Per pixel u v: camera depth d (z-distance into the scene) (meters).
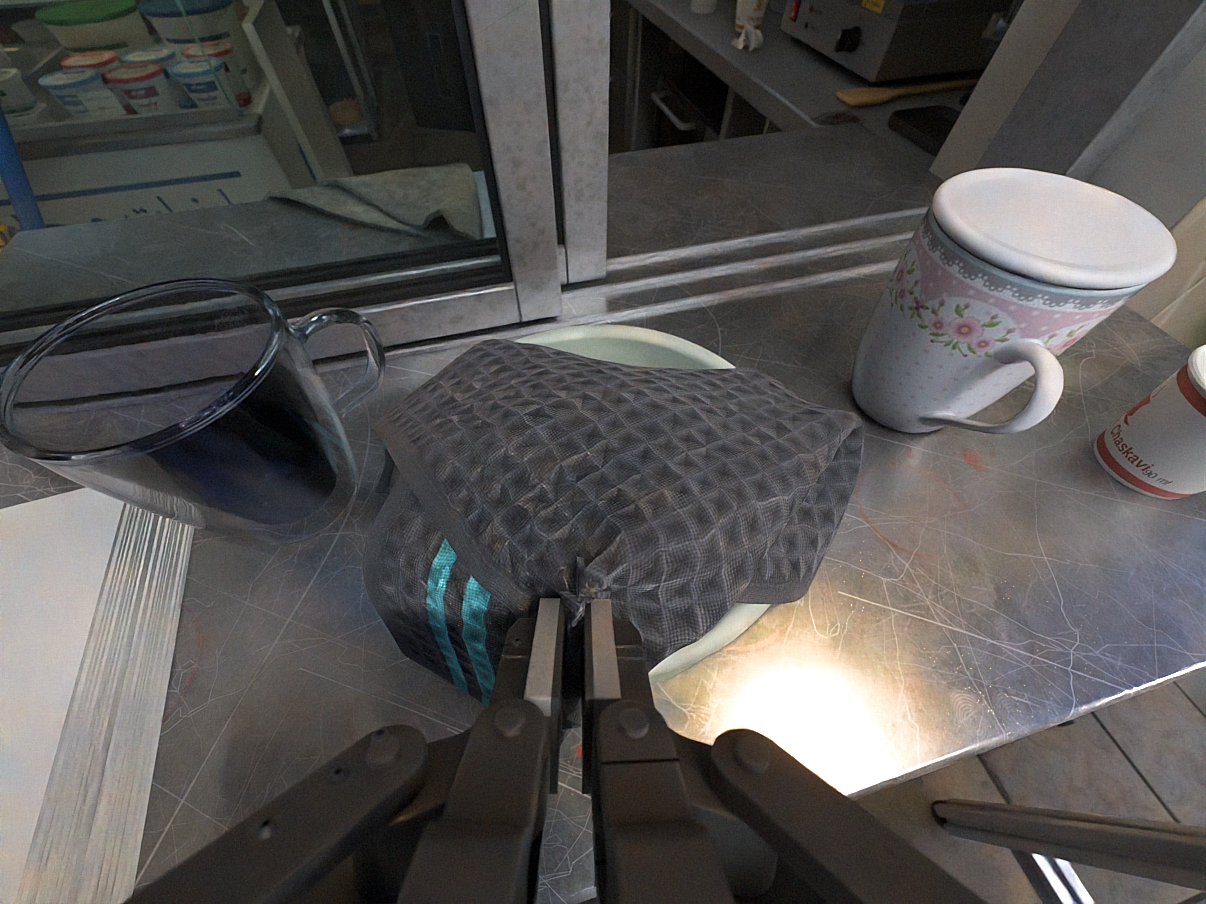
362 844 0.061
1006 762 0.971
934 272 0.194
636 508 0.121
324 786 0.064
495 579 0.125
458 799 0.063
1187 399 0.209
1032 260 0.166
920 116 0.680
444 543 0.135
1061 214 0.185
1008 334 0.186
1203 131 0.278
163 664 0.192
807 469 0.144
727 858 0.068
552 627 0.103
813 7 0.809
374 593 0.150
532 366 0.186
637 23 1.258
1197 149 0.282
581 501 0.127
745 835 0.066
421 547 0.137
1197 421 0.207
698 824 0.057
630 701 0.081
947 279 0.189
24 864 0.130
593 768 0.078
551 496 0.130
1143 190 0.309
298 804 0.061
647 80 1.336
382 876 0.066
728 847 0.068
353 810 0.061
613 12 1.334
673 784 0.066
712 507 0.123
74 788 0.146
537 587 0.122
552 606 0.112
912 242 0.209
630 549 0.111
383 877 0.066
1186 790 0.942
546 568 0.118
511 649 0.101
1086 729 1.004
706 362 0.211
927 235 0.196
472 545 0.130
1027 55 0.353
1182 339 0.437
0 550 0.184
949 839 0.901
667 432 0.146
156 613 0.196
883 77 0.731
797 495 0.139
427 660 0.169
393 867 0.066
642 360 0.231
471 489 0.138
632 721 0.075
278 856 0.055
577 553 0.116
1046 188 0.198
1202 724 1.009
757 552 0.125
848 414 0.162
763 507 0.129
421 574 0.136
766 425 0.156
